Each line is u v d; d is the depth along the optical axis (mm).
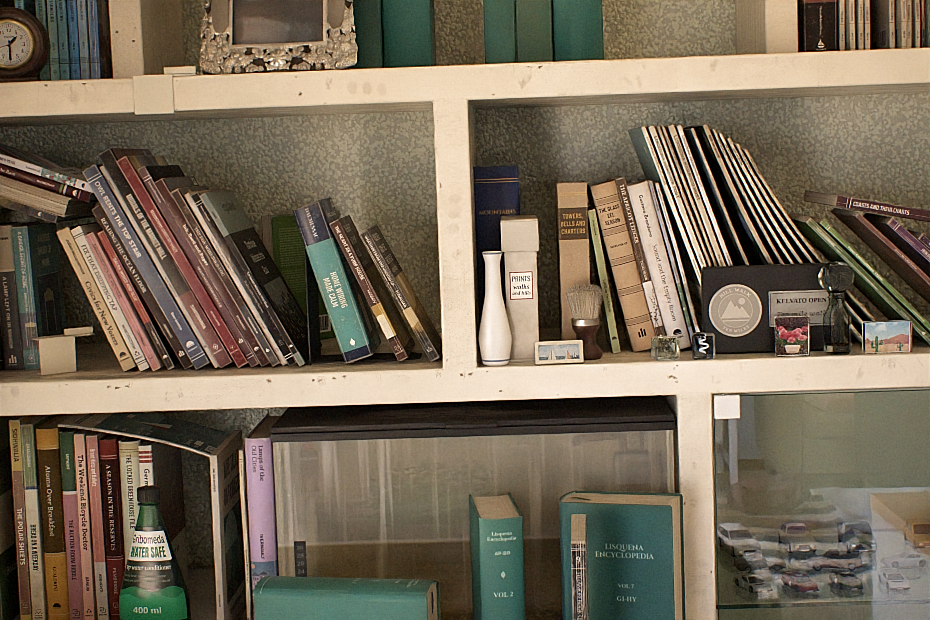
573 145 2560
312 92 2106
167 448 2396
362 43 2264
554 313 2587
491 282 2137
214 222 2197
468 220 2116
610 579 2031
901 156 2548
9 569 2367
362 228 2582
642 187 2204
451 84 2100
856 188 2555
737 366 2126
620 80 2094
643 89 2094
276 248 2452
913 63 2081
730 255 2339
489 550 1966
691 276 2300
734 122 2550
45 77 2285
